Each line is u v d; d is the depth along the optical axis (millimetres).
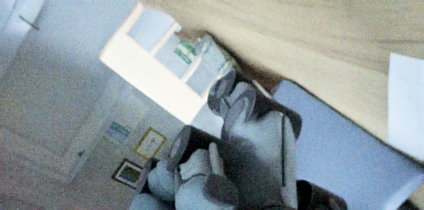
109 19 2465
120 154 3209
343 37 189
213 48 395
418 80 180
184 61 2724
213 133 3503
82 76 2645
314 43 222
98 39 2522
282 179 81
